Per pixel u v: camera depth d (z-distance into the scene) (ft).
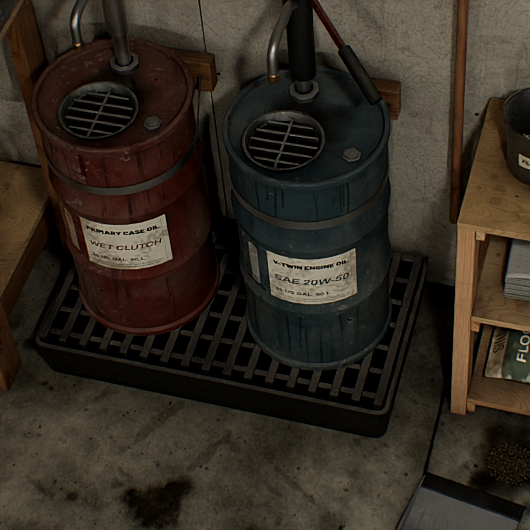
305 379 11.719
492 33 10.547
